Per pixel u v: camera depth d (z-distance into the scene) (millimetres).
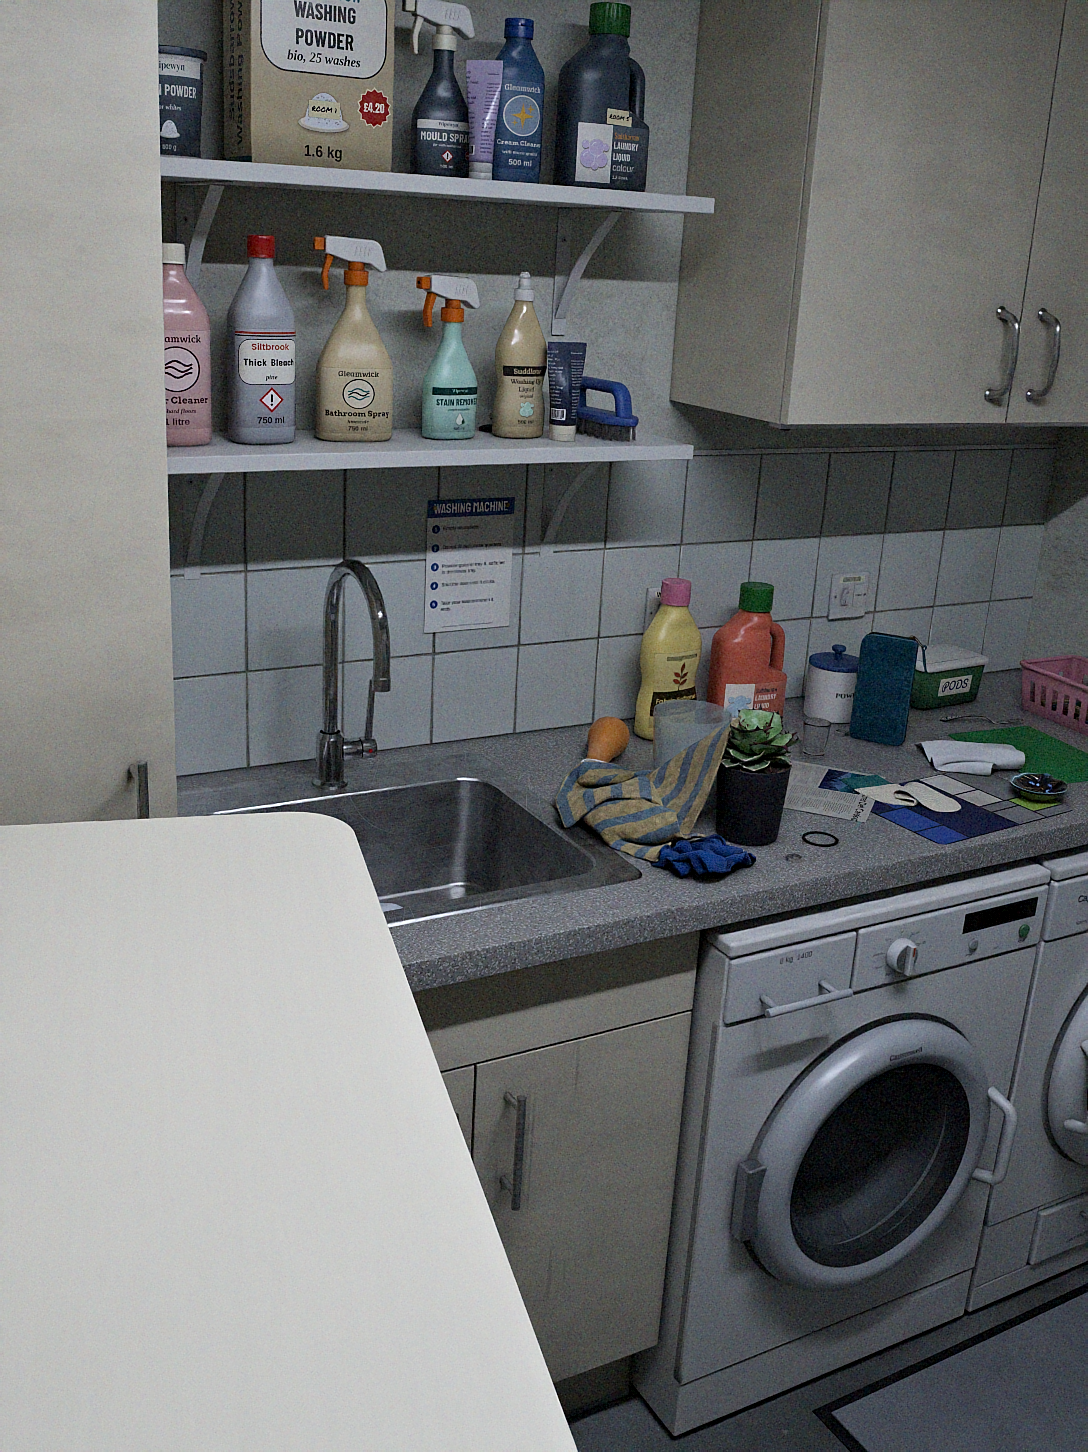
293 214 1946
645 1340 2089
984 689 2791
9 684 1364
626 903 1797
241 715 2137
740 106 2084
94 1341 658
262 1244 729
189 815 1979
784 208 2025
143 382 1338
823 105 1940
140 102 1259
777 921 1907
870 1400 2208
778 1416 2179
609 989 1835
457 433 2023
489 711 2349
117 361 1320
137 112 1260
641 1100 1927
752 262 2103
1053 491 2825
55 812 1426
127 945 1023
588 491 2310
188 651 2065
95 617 1385
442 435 2011
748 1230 1990
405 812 2141
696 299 2235
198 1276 704
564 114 1976
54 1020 921
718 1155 1954
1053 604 2858
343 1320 681
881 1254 2145
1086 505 2757
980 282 2174
